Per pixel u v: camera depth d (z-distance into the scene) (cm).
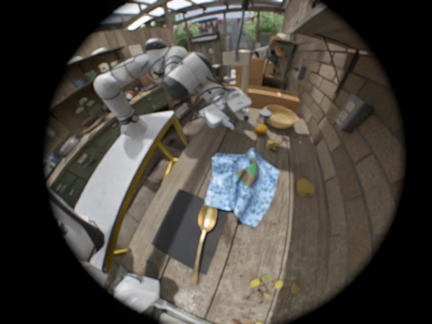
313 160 36.7
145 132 55.1
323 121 39.4
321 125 40.9
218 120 31.6
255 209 27.1
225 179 31.7
